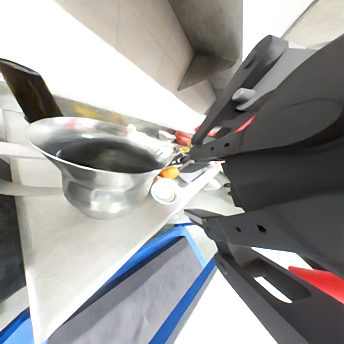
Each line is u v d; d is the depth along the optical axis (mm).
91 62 301
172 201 242
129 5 254
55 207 151
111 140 116
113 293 404
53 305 93
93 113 399
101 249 136
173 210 243
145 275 484
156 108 579
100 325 342
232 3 217
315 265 963
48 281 101
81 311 348
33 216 134
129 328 360
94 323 340
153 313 407
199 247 923
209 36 320
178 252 627
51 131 64
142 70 387
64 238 130
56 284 102
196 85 592
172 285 496
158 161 124
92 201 83
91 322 340
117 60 327
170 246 639
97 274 118
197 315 155
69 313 93
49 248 118
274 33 571
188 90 592
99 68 321
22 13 200
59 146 73
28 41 226
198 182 421
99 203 86
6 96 256
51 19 219
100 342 320
